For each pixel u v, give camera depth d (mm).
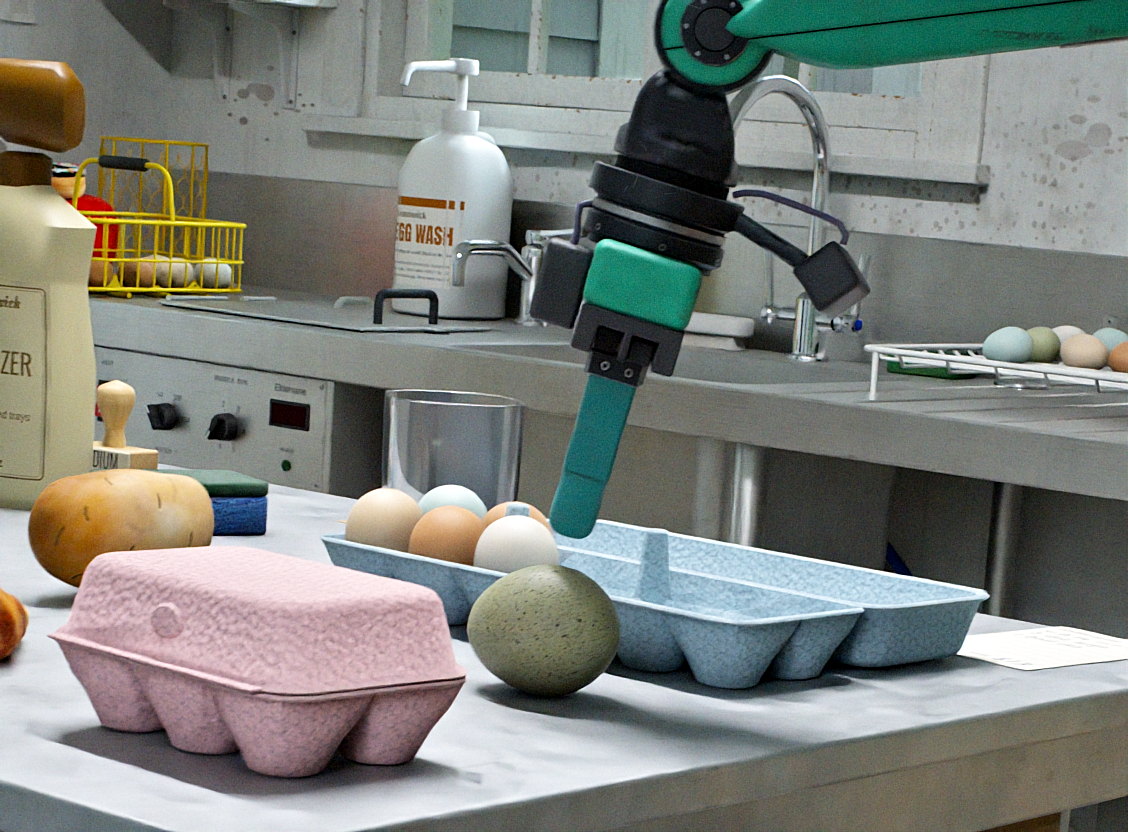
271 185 4404
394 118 4264
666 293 1296
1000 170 3647
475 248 3902
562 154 4077
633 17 5340
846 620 1465
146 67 4504
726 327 3807
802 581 1628
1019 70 3617
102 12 4422
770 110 3953
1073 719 1479
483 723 1302
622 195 1314
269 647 1142
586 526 1358
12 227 1834
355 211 4303
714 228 1325
